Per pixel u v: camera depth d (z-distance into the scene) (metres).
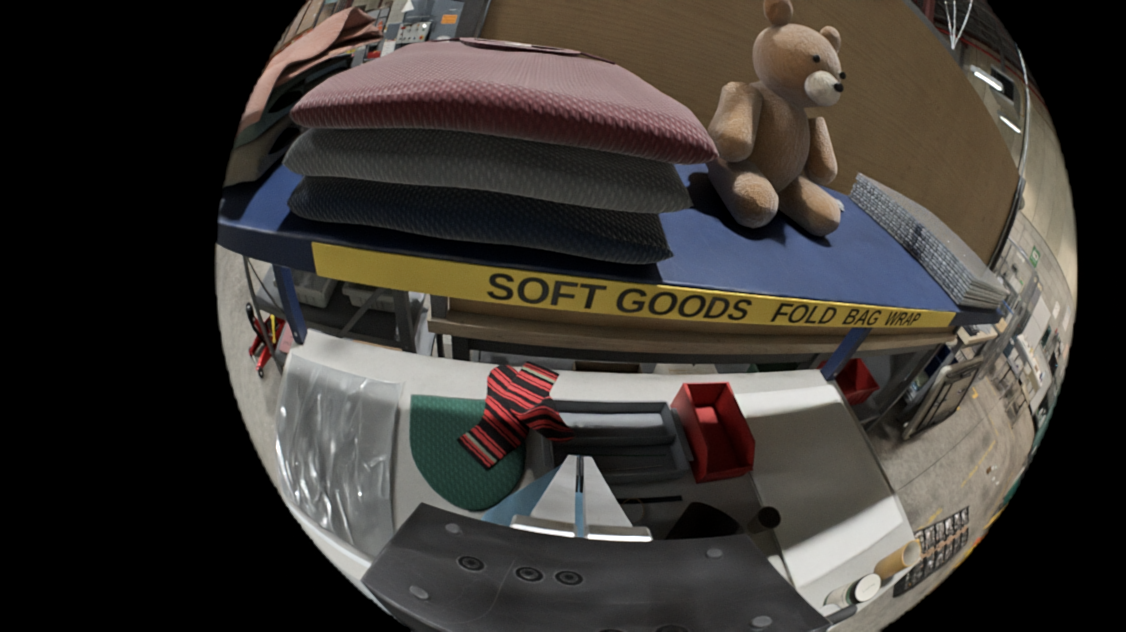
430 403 0.576
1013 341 3.961
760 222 0.292
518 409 0.640
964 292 0.358
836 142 0.752
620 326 0.923
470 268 0.175
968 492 1.542
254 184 0.139
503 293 0.188
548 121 0.152
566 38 0.532
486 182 0.163
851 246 0.371
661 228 0.218
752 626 0.056
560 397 0.709
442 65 0.166
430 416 0.555
